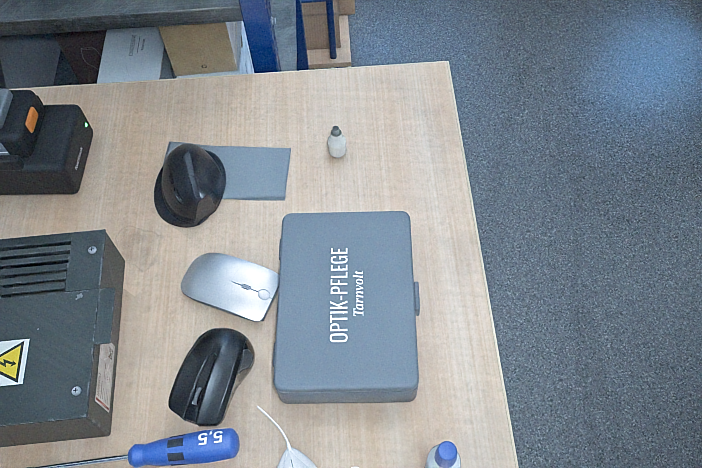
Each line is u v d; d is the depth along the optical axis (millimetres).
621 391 1595
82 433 678
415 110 898
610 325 1677
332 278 724
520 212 1846
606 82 2062
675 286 1723
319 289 718
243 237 811
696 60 2093
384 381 667
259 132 889
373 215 761
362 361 677
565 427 1559
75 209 839
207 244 808
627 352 1641
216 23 1019
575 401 1587
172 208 814
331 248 742
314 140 879
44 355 668
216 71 1103
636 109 2007
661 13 2196
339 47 2041
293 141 880
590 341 1658
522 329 1679
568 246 1789
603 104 2020
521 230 1818
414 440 687
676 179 1881
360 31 2203
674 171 1894
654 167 1903
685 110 1999
